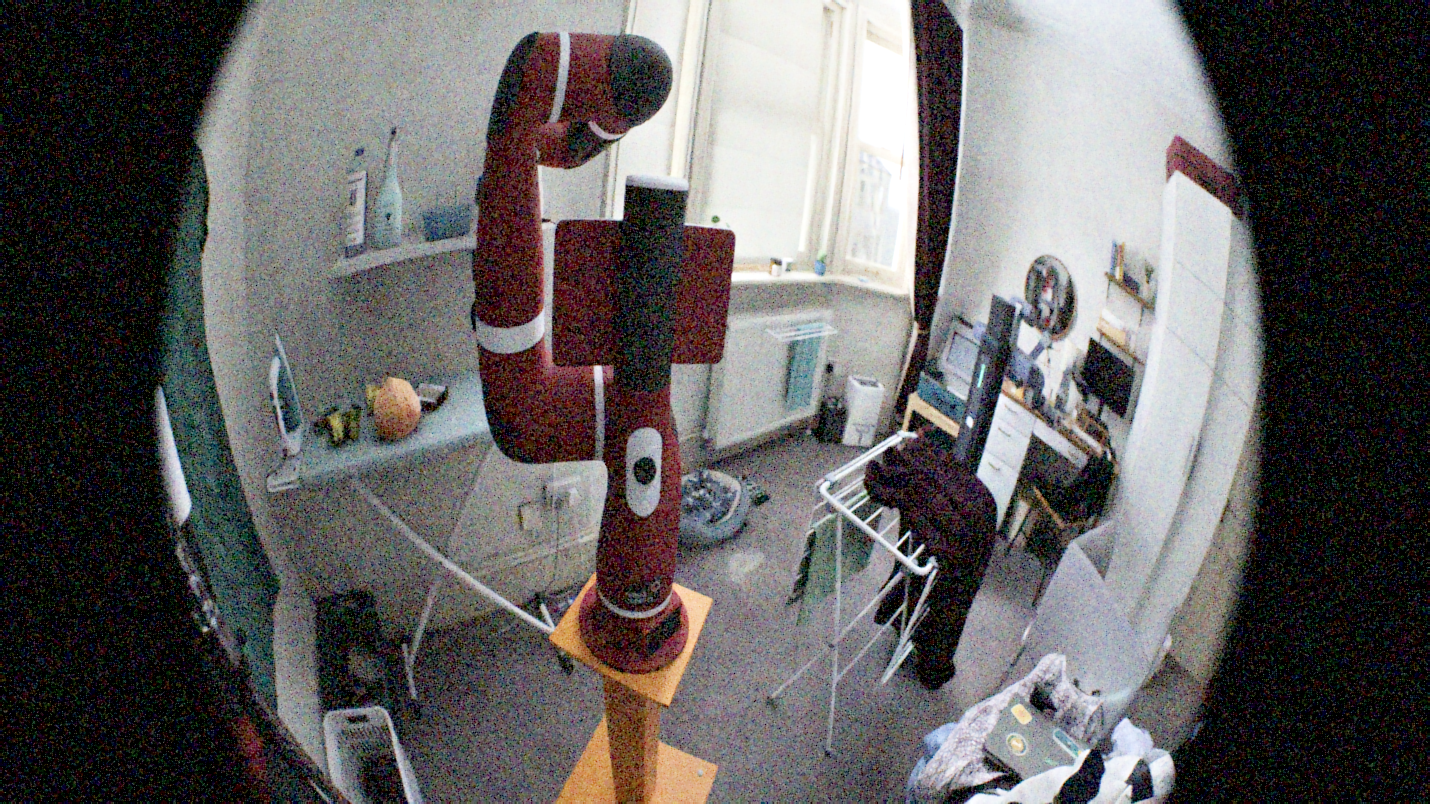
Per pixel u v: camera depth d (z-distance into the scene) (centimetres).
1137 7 54.1
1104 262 177.4
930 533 101.1
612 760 91.7
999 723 47.8
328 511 95.0
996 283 261.8
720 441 252.1
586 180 130.9
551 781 103.1
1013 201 236.6
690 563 201.2
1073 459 181.4
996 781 38.6
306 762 15.1
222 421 33.4
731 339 233.1
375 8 58.8
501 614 153.8
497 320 52.0
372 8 57.9
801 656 163.7
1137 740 22.8
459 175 102.9
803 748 128.0
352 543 104.5
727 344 232.8
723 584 193.2
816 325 266.3
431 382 110.3
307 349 79.5
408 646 122.2
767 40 201.4
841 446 309.2
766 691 148.7
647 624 68.2
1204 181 57.5
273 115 43.5
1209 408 75.7
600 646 68.9
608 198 137.8
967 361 281.5
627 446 60.1
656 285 53.6
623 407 58.8
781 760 123.9
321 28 45.8
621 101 47.5
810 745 129.0
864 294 297.8
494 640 142.5
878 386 299.4
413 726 95.9
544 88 41.6
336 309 85.3
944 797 44.8
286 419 66.0
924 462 131.8
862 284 283.8
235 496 37.1
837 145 256.0
